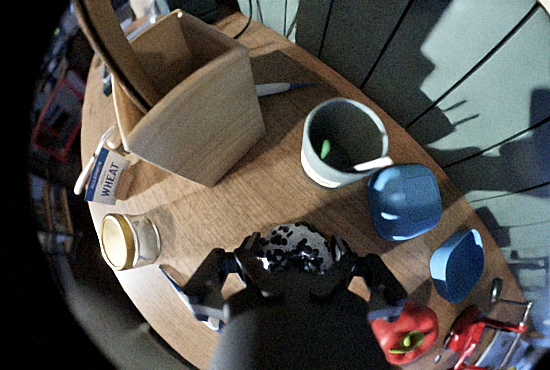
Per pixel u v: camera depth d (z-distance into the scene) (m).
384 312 0.070
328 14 0.188
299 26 0.235
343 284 0.102
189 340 0.086
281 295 0.069
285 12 0.228
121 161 0.123
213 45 0.098
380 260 0.117
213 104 0.098
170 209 0.148
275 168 0.195
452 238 0.180
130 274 0.094
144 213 0.135
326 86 0.252
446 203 0.226
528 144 0.103
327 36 0.219
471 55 0.109
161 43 0.109
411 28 0.136
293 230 0.151
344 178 0.120
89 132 0.124
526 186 0.123
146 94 0.061
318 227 0.181
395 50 0.169
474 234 0.176
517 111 0.100
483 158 0.168
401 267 0.180
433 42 0.130
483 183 0.187
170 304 0.102
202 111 0.093
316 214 0.186
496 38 0.077
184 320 0.099
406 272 0.178
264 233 0.167
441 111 0.181
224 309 0.056
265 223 0.171
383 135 0.138
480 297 0.173
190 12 0.202
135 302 0.078
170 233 0.139
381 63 0.197
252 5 0.252
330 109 0.148
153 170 0.156
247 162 0.190
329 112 0.152
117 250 0.068
